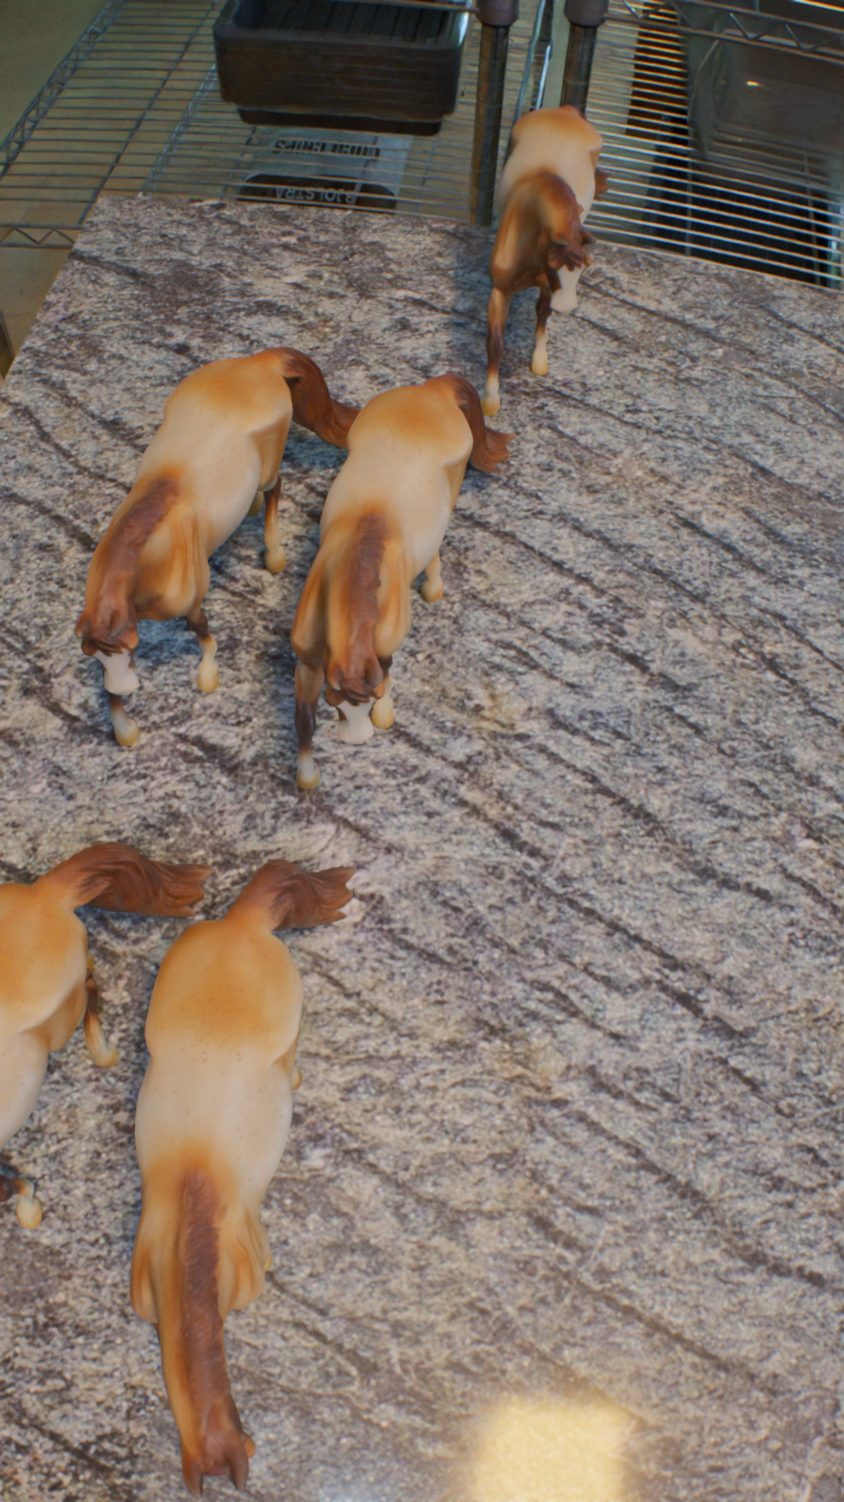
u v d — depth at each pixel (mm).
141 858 440
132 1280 352
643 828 522
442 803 527
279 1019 365
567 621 564
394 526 439
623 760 535
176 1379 300
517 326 644
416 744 539
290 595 571
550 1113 474
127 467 605
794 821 523
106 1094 479
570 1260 451
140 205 695
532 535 584
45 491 600
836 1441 419
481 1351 438
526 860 517
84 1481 419
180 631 564
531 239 507
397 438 449
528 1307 445
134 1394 433
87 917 509
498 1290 447
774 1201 458
